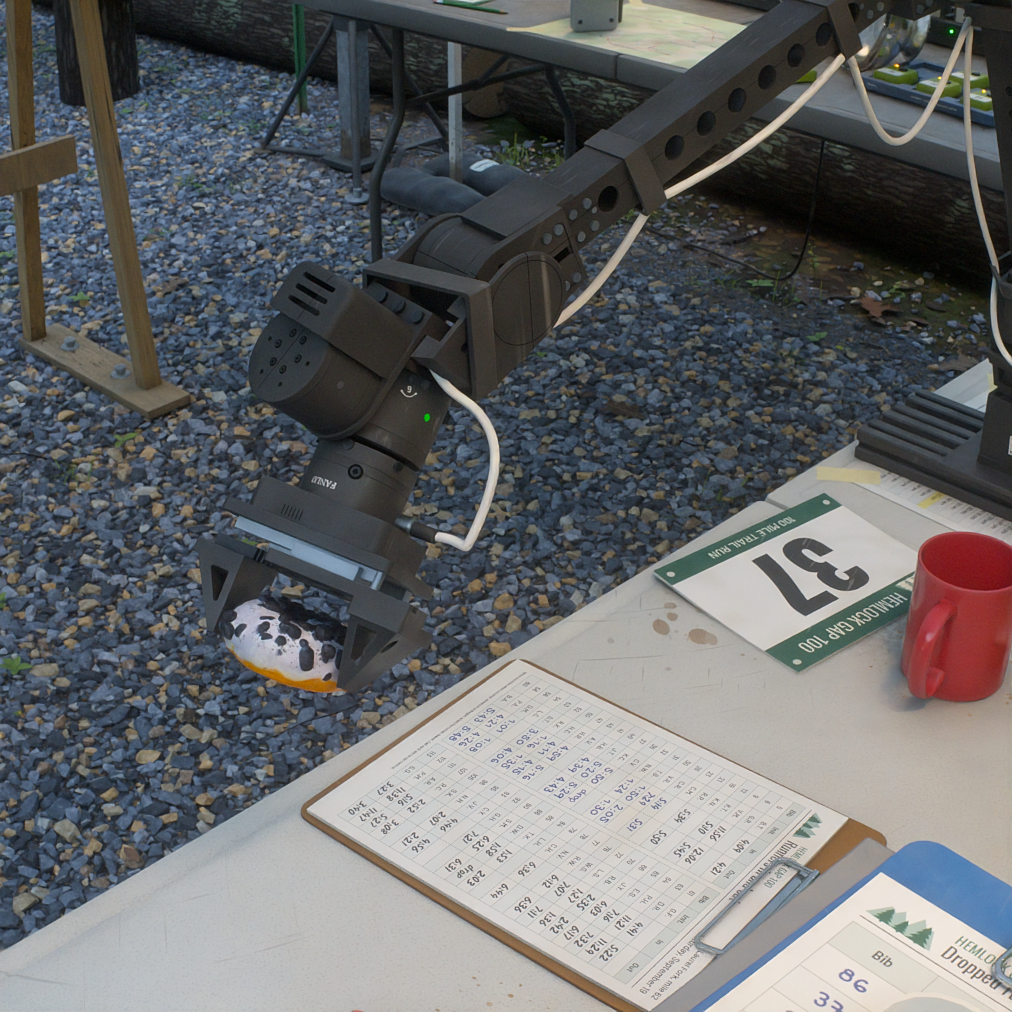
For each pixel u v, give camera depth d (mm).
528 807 1037
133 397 3123
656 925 945
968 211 3543
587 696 1137
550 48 2728
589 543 2709
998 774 1068
